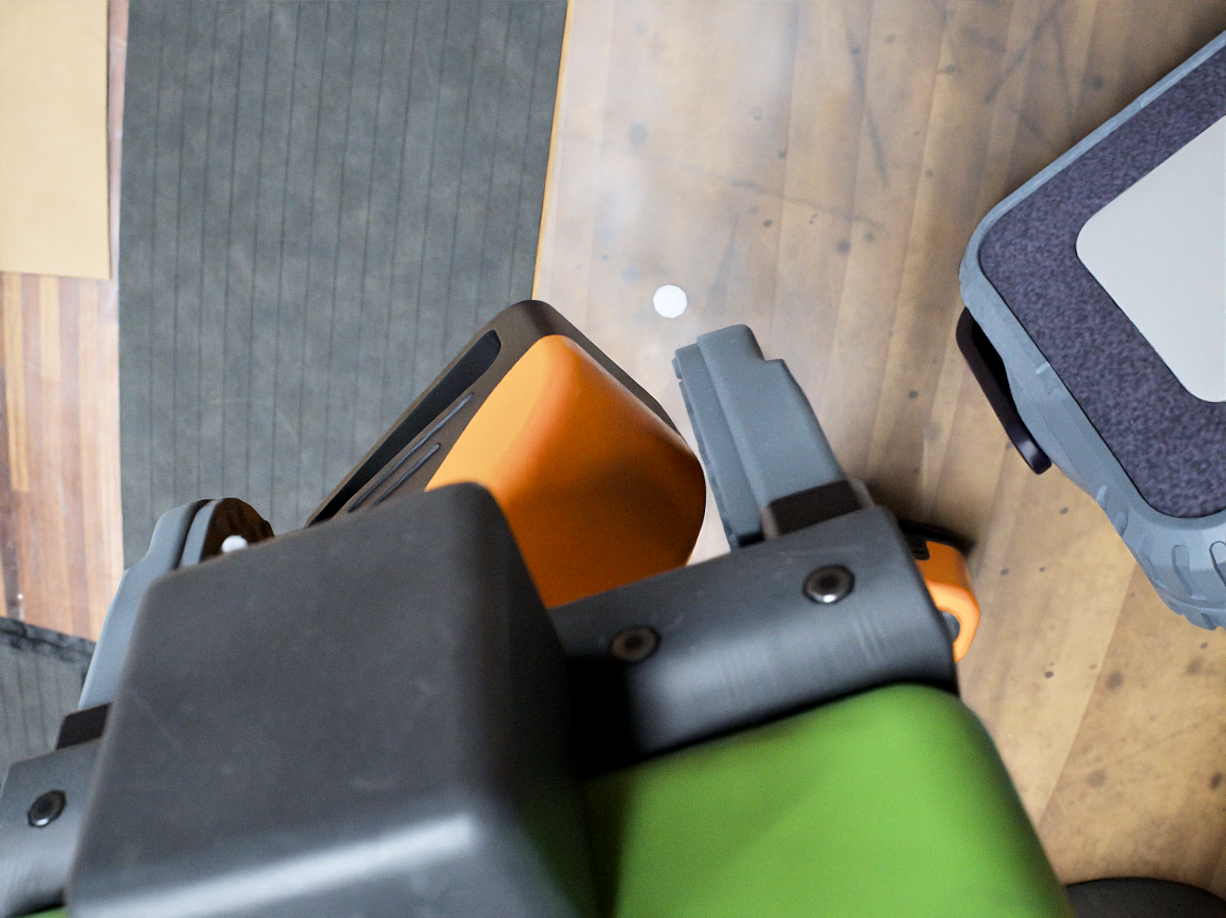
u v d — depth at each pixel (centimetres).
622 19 39.2
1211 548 25.6
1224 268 28.6
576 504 15.7
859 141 39.5
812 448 13.1
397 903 6.9
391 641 8.0
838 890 7.8
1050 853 48.2
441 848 6.7
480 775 6.8
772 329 42.2
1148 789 46.5
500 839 6.7
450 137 130.7
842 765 8.7
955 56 38.1
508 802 6.8
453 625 7.9
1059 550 43.5
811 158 40.0
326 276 138.2
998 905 7.4
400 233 135.3
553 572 15.8
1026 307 32.6
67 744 12.4
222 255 139.0
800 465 12.9
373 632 8.1
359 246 136.4
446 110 129.7
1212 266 28.9
